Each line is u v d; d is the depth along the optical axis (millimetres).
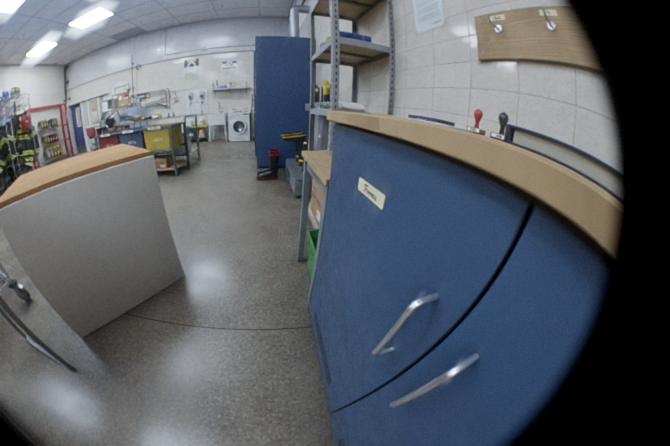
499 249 95
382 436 138
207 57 5157
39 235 441
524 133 102
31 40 1805
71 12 1906
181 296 974
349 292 417
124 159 731
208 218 1778
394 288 251
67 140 5557
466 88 483
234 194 2270
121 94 5339
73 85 4905
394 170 268
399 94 933
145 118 3189
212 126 5882
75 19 2242
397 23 772
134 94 5410
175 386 510
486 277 103
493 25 228
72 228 565
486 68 359
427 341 155
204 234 1547
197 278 1113
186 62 5167
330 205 583
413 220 224
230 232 1582
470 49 399
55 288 490
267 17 4718
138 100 5037
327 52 1111
